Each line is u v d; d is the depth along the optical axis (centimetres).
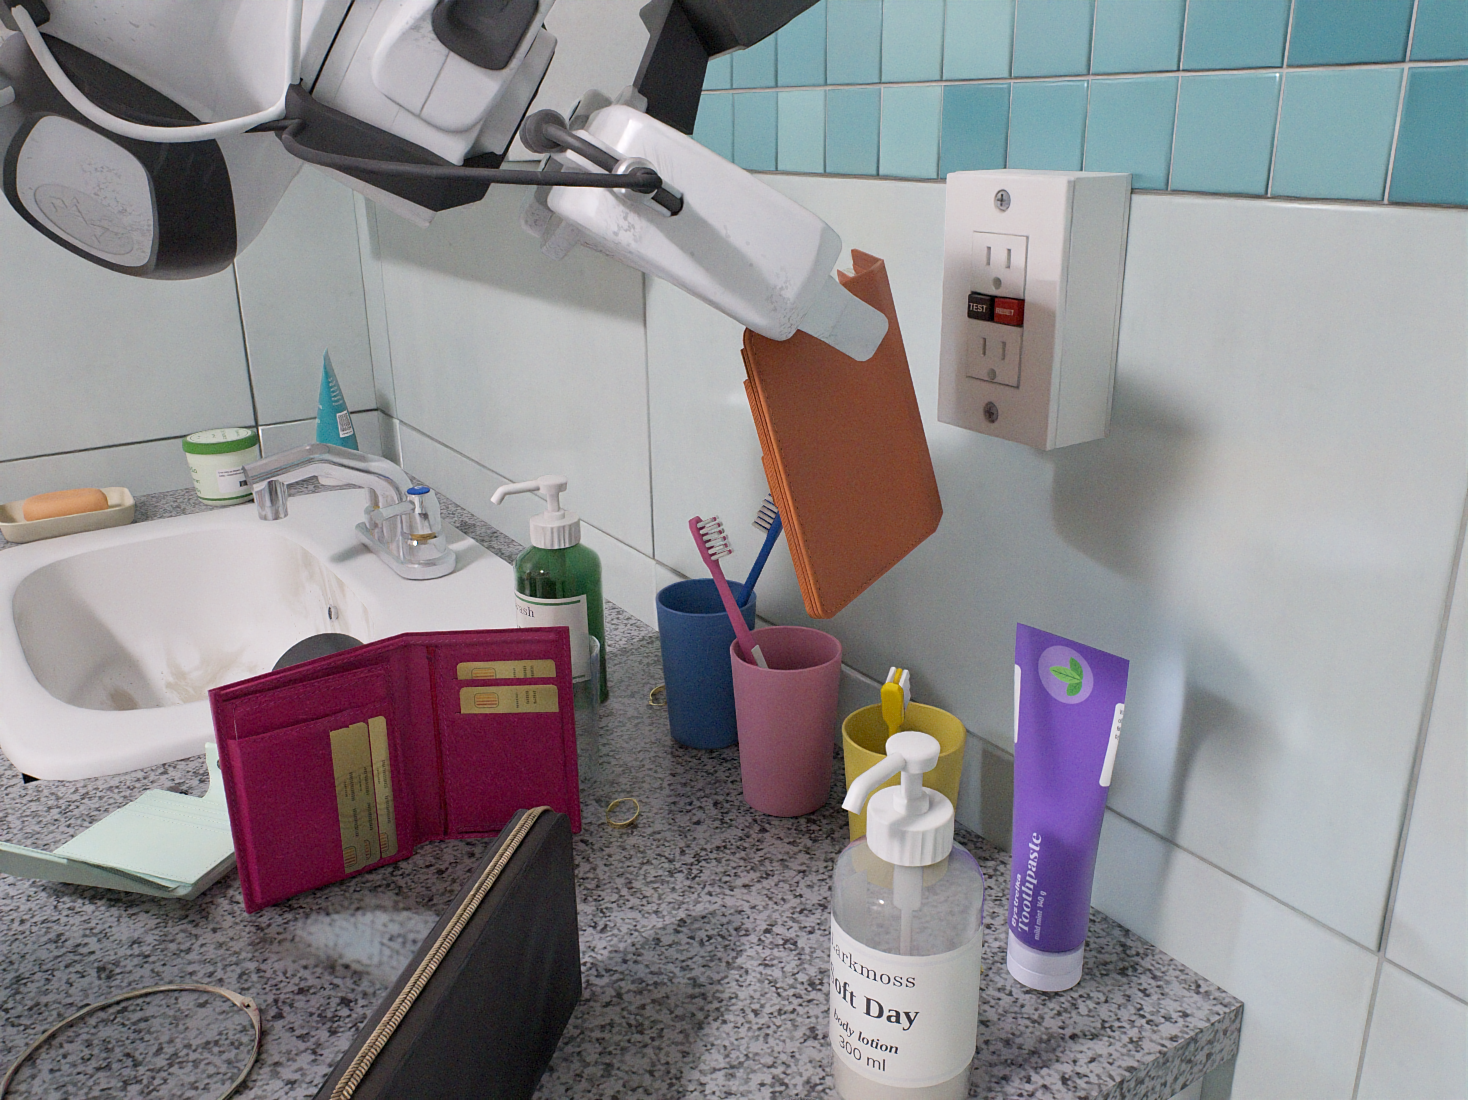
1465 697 46.6
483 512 128.9
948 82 62.7
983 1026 56.8
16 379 129.6
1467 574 45.6
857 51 67.6
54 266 128.8
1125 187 54.4
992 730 69.3
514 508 121.6
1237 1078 59.4
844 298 41.5
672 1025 57.1
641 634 100.1
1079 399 56.4
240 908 66.1
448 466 135.0
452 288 123.7
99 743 80.4
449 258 122.8
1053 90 57.1
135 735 81.4
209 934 64.0
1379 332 46.7
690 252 33.7
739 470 85.9
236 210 42.1
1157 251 54.2
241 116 38.2
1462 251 43.7
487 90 35.6
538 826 53.3
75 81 34.8
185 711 84.6
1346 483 49.0
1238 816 56.4
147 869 66.8
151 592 121.6
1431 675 47.8
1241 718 55.2
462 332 123.8
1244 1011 58.3
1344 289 47.5
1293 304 49.4
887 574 74.4
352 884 68.0
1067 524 61.6
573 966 57.3
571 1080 54.0
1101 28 54.2
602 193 33.4
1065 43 56.0
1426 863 49.2
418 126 36.5
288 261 141.6
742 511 86.6
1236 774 56.1
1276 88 48.1
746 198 33.5
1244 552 53.5
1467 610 45.9
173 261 42.6
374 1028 41.7
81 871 59.7
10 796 77.4
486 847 71.2
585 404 103.9
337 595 111.1
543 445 112.7
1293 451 50.6
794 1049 55.6
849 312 41.9
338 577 110.1
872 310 42.1
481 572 109.7
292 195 140.0
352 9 35.0
